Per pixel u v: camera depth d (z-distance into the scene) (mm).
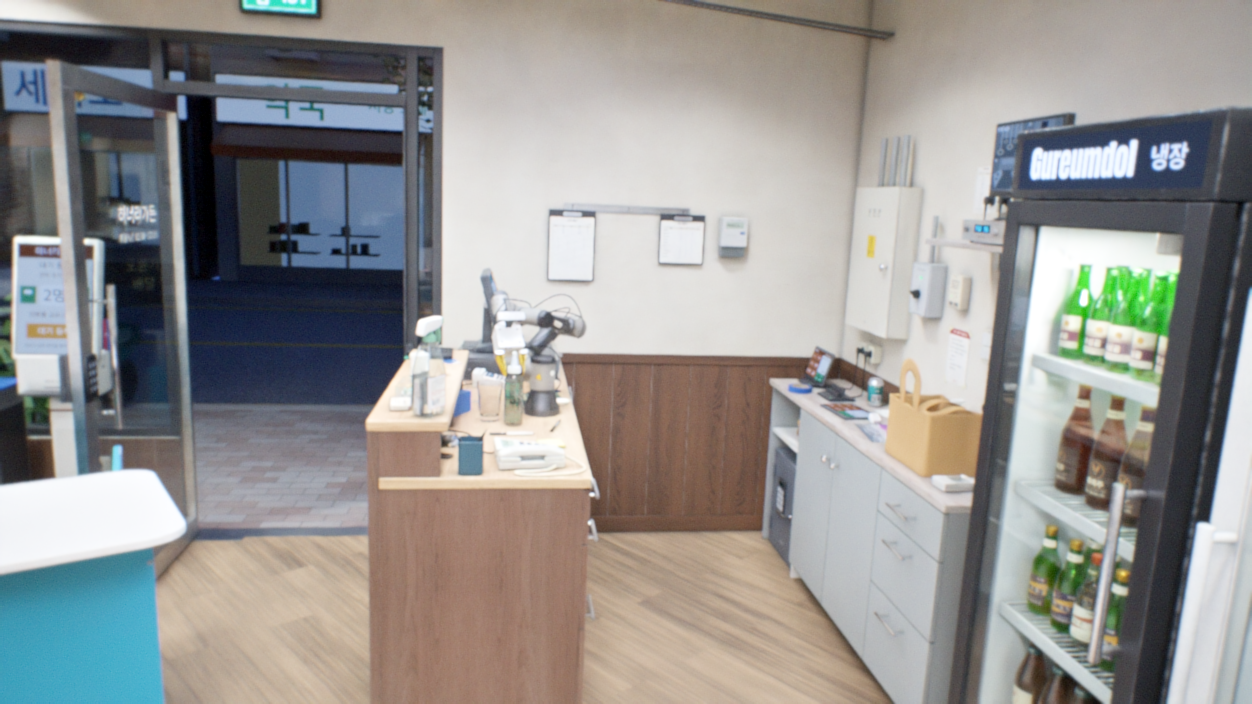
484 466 2363
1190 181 1408
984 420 2002
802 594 3750
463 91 3865
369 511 2244
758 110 4061
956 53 3258
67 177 2829
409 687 2349
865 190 3815
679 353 4227
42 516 2054
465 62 3843
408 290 4012
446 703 2372
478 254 4006
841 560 3281
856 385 4149
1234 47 1994
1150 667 1507
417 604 2308
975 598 2039
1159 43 2228
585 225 4026
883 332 3602
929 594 2591
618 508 4334
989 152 3018
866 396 3916
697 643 3294
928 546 2603
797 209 4175
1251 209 1371
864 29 3775
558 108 3935
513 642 2366
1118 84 2377
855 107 4122
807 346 4311
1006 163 2643
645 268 4126
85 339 2967
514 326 2843
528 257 4040
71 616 2041
